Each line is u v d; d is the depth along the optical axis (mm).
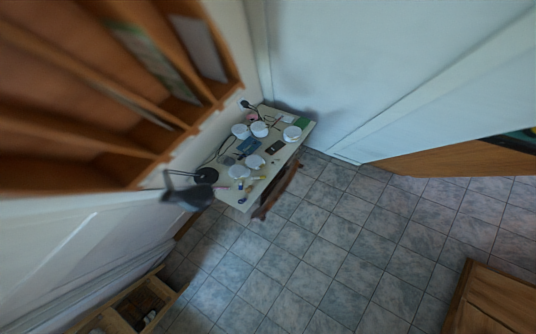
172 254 1345
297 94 784
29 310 599
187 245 1360
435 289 1075
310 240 1271
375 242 1216
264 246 1291
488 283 923
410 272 1125
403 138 753
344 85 591
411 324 1025
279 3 416
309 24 434
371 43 411
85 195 417
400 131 712
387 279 1124
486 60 336
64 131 226
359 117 741
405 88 492
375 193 1351
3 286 473
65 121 285
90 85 295
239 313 1144
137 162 365
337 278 1158
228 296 1189
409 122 632
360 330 1040
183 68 281
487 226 1177
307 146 1591
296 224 1329
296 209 1373
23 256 465
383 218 1272
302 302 1128
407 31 354
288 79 703
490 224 1179
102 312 850
